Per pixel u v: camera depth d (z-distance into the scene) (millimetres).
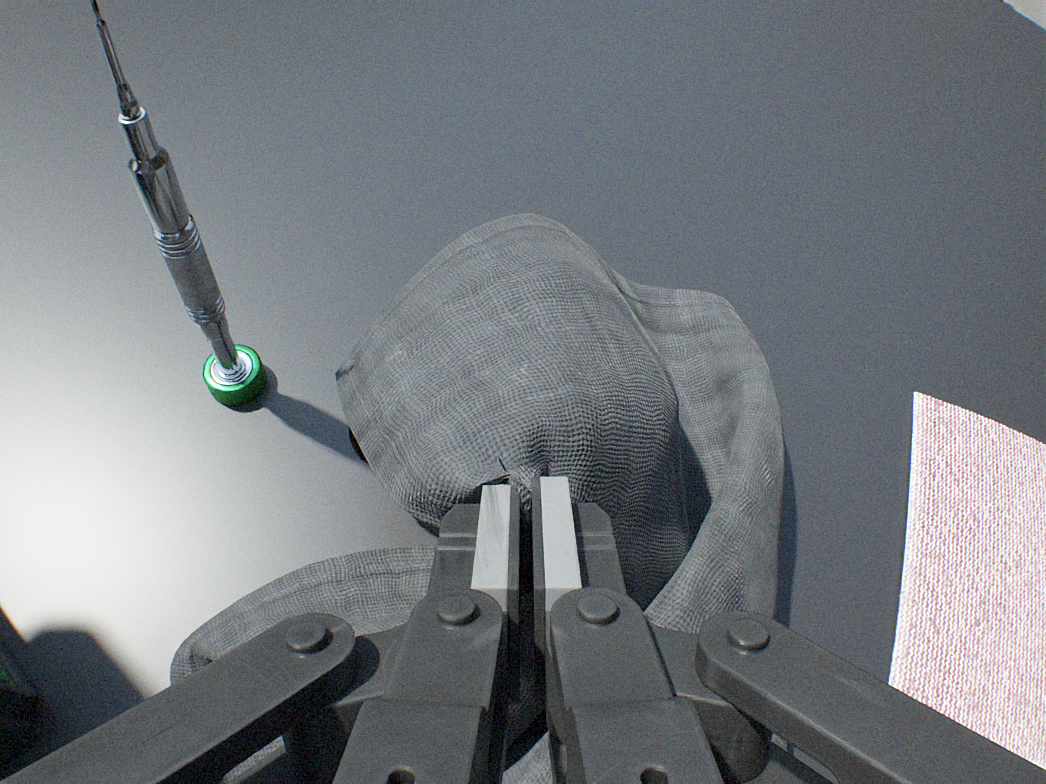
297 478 213
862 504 232
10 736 150
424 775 58
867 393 258
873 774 62
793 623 207
